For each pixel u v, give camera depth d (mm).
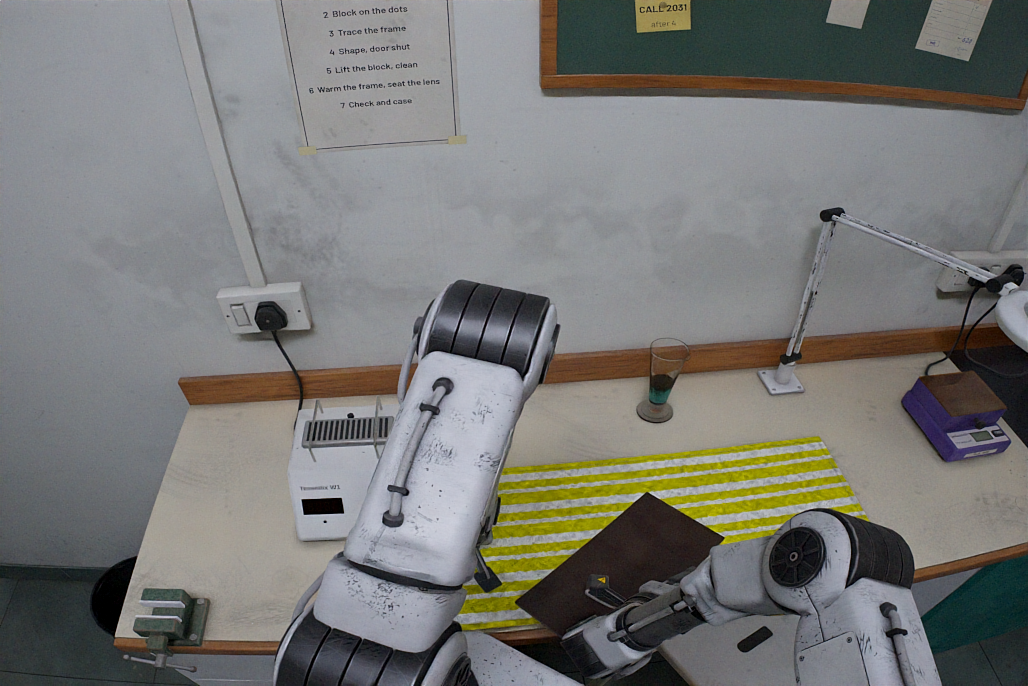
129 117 761
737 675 902
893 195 955
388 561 358
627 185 914
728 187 928
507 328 424
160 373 1099
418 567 358
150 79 728
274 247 936
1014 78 791
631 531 880
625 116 835
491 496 405
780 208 961
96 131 767
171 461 1023
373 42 732
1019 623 1317
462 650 374
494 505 674
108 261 919
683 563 831
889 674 309
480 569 742
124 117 759
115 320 1003
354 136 822
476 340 424
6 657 1438
